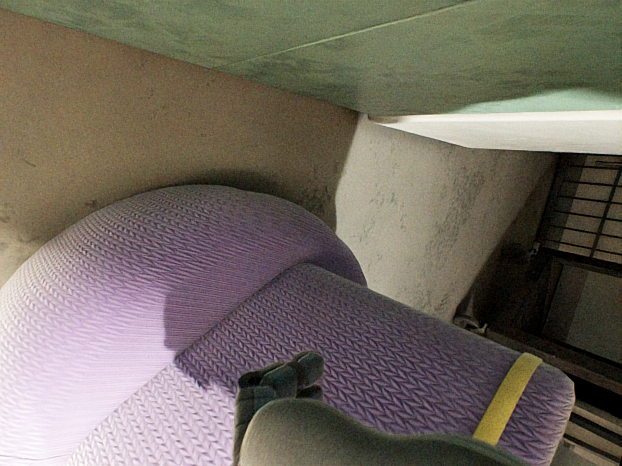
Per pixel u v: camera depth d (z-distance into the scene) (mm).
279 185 583
